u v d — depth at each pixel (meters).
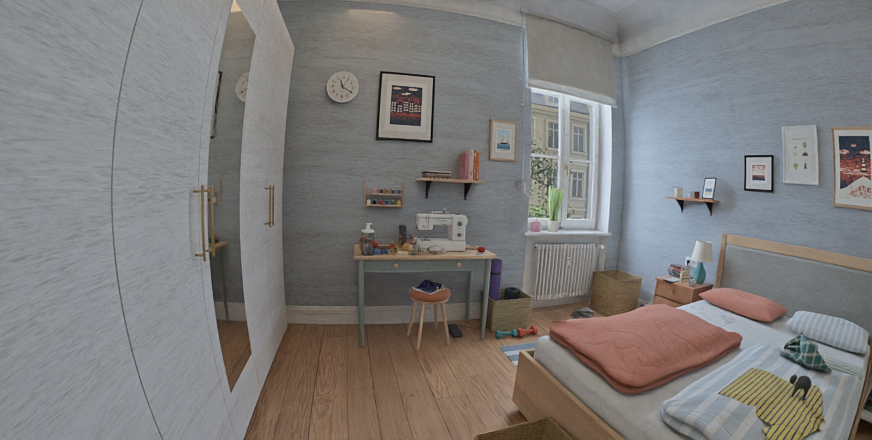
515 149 3.108
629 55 3.216
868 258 0.777
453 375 2.112
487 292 2.654
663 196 2.919
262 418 1.425
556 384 1.338
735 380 0.762
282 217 2.674
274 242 2.188
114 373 0.434
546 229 3.555
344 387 1.871
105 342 0.427
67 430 0.230
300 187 2.689
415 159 2.907
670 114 2.749
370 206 2.852
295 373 1.949
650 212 3.104
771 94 1.574
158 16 0.539
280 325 2.264
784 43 1.316
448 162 2.981
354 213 2.824
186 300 0.862
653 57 2.857
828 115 1.071
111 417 0.376
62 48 0.251
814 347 0.628
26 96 0.194
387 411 1.670
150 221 0.665
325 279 2.814
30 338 0.209
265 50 1.573
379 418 1.598
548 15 3.002
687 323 1.354
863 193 0.828
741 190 1.992
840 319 0.878
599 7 2.920
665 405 0.820
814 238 1.281
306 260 2.758
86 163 0.392
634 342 1.219
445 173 2.790
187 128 0.846
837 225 1.073
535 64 3.057
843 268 0.971
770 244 1.656
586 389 1.181
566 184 3.513
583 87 3.219
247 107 1.433
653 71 2.894
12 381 0.138
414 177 2.920
